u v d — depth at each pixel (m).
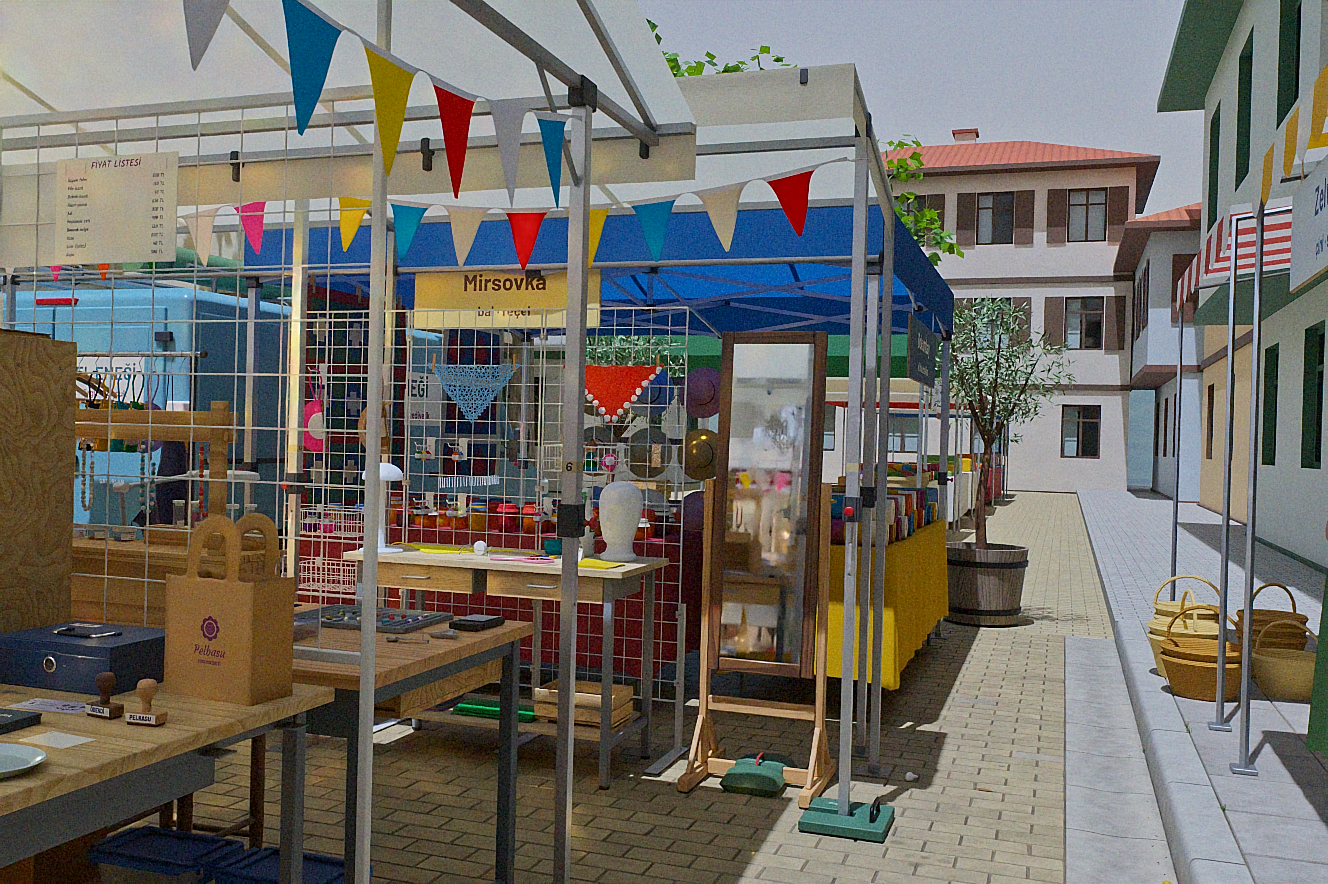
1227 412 4.510
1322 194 2.996
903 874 3.226
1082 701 5.508
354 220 4.231
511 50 3.061
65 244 2.292
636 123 3.123
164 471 4.856
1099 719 5.169
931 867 3.283
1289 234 5.299
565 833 2.805
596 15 2.849
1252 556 3.904
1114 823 3.735
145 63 3.330
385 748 4.360
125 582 2.300
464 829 3.493
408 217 4.156
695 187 4.290
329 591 5.448
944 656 6.570
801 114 3.438
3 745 1.556
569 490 2.800
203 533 1.931
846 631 3.613
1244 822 3.390
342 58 3.185
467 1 2.240
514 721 2.742
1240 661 5.001
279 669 1.929
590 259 3.923
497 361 7.676
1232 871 2.988
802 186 3.679
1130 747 4.674
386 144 1.992
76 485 5.998
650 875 3.168
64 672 1.932
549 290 4.935
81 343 5.979
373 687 2.070
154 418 2.300
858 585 4.912
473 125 3.446
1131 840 3.572
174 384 5.818
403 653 2.343
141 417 2.311
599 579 3.922
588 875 3.153
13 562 2.080
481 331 7.456
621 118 3.023
